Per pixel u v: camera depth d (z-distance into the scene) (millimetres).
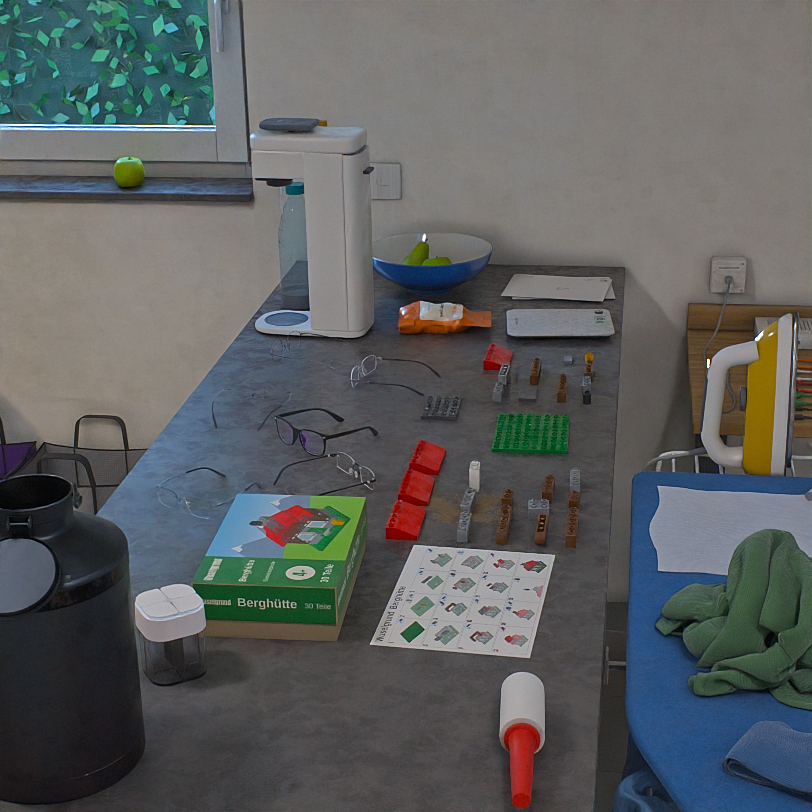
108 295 3882
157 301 3868
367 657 1978
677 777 1752
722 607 1968
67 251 3856
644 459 3824
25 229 3852
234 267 3805
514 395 2859
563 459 2571
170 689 1915
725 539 2318
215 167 3878
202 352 3899
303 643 2015
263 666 1962
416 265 3352
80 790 1699
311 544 2104
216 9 3660
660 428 3789
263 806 1683
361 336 3205
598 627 2038
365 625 2056
